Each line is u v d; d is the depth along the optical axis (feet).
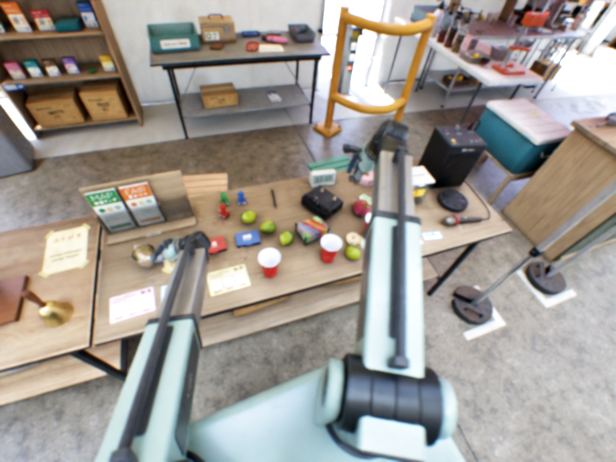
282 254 3.891
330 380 1.253
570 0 10.527
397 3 10.132
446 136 4.383
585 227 6.231
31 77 7.496
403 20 9.854
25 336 2.979
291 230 4.152
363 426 1.161
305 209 4.421
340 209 4.481
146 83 9.540
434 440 1.183
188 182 5.831
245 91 9.785
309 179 4.750
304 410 1.654
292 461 1.503
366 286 1.540
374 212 1.713
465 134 4.471
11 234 3.726
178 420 1.274
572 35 10.832
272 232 4.002
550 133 6.812
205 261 2.559
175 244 3.031
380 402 1.186
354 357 1.335
